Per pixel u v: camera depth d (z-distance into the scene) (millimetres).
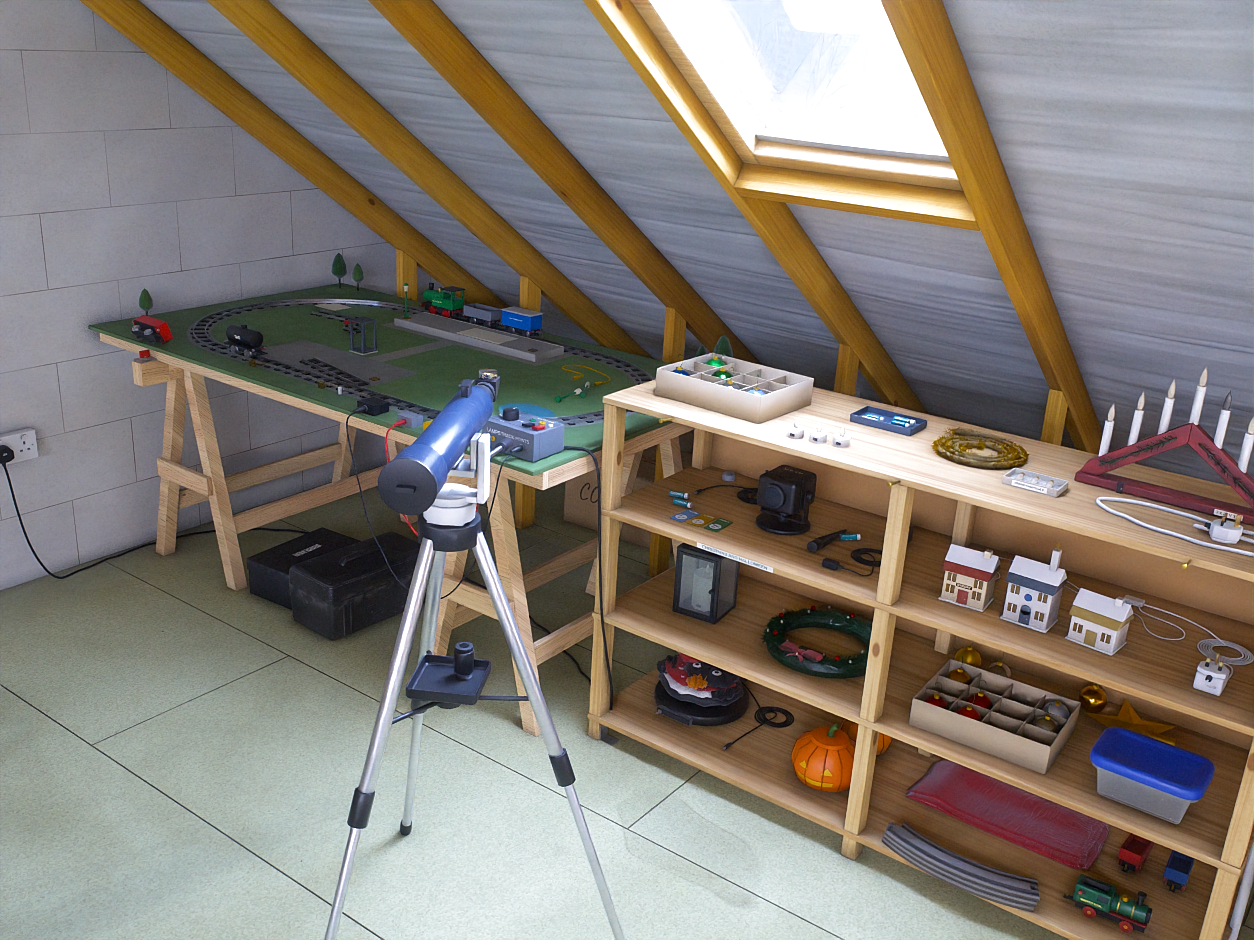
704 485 3084
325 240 4374
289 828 2710
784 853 2723
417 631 3602
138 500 4013
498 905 2513
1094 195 2298
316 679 3314
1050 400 3089
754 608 3067
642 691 3214
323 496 4056
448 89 3057
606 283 4081
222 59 3521
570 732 3137
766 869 2668
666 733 3030
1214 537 2177
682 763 3033
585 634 3282
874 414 2777
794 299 3495
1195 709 2164
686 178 2984
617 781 2946
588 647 3567
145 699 3174
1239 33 1725
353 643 3513
